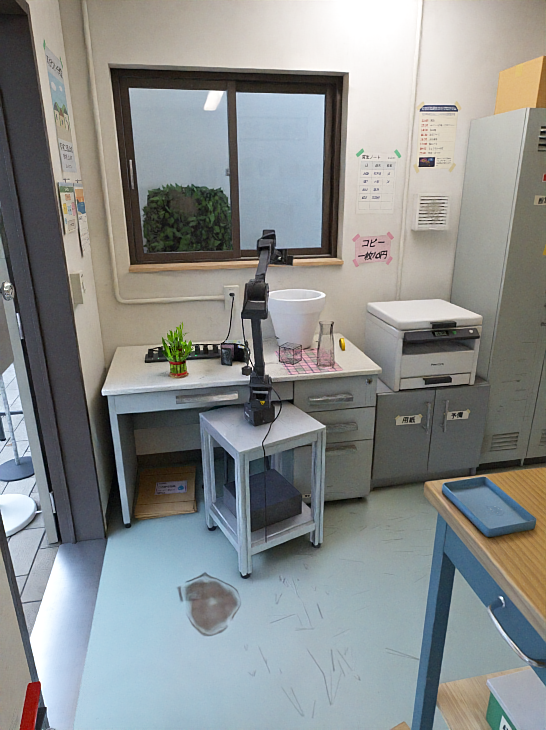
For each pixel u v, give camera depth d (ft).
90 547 7.029
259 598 6.149
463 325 7.599
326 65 7.520
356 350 7.969
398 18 7.499
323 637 5.606
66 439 6.608
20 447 9.835
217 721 4.729
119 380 6.792
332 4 7.269
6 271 5.819
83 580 6.434
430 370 7.742
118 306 8.095
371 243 8.565
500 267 7.673
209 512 7.209
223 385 6.761
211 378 6.836
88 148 7.271
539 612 2.507
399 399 7.760
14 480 8.684
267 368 7.200
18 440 10.111
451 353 7.715
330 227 8.762
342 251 8.517
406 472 8.253
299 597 6.159
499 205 7.592
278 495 6.817
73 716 4.781
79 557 6.839
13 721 3.381
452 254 8.928
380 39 7.546
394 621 5.806
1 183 5.491
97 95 7.075
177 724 4.706
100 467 7.267
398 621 5.805
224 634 5.655
